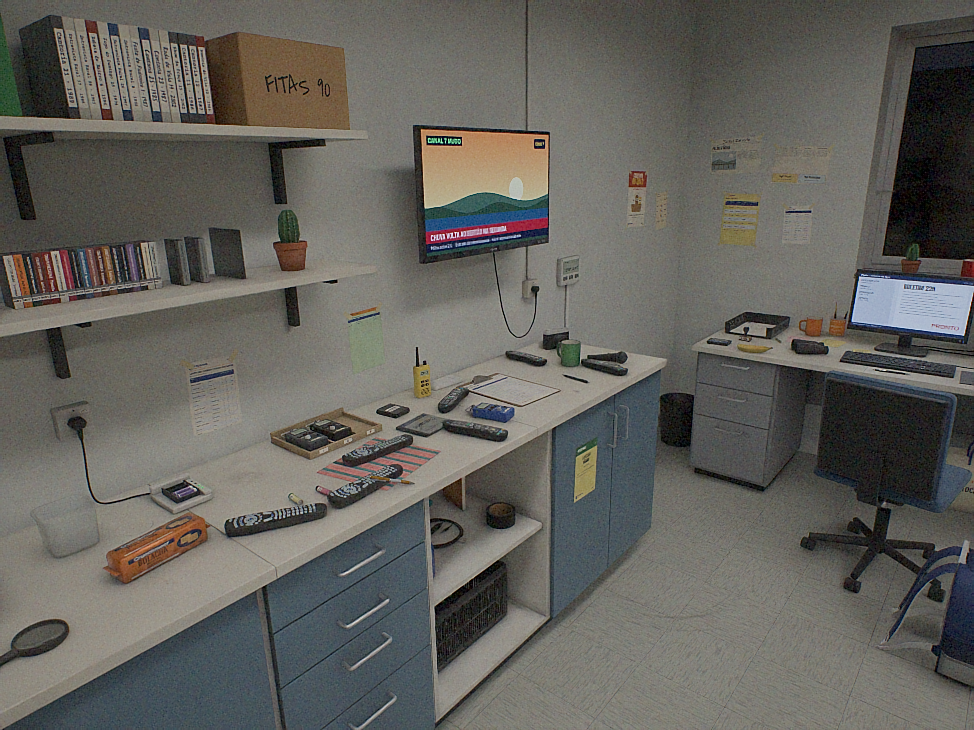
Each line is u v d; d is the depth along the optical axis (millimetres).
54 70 1241
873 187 3462
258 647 1348
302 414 2061
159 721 1202
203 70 1423
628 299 3661
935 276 3051
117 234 1551
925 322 3105
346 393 2186
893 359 2997
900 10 3091
